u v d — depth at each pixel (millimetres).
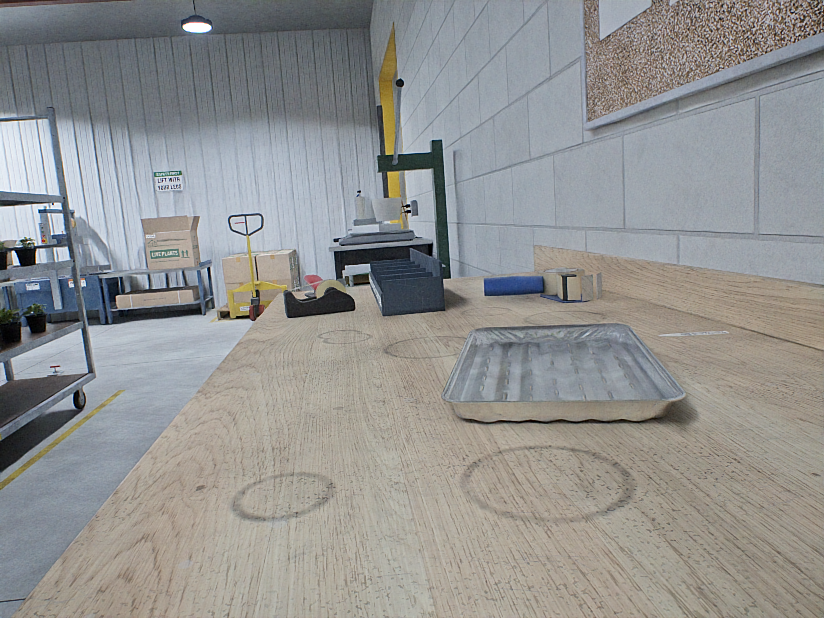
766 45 759
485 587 314
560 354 787
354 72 7824
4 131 7392
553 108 1572
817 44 672
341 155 7968
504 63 1971
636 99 1106
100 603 321
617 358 735
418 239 4057
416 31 3806
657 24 1009
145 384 4195
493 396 633
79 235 7698
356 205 7988
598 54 1244
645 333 873
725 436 484
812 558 314
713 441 476
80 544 385
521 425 544
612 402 517
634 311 1048
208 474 484
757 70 786
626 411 526
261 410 643
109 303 7190
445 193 2946
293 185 7948
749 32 788
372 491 435
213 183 7814
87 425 3365
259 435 567
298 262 8092
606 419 531
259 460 506
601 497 400
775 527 347
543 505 396
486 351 826
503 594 307
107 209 7694
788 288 755
